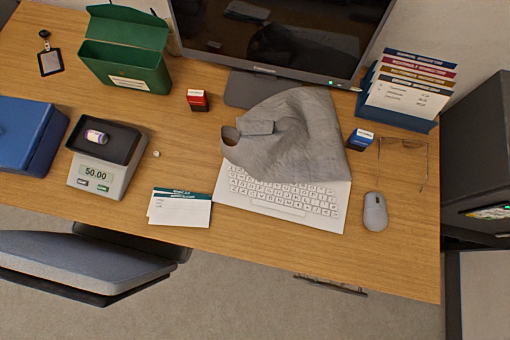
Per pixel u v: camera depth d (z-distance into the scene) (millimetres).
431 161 771
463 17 676
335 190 714
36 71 825
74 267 522
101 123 707
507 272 1058
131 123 779
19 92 800
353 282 661
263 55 683
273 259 672
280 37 625
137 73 719
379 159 768
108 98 803
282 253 677
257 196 702
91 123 707
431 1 656
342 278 663
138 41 714
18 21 885
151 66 771
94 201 703
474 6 646
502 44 721
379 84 730
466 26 696
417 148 783
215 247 676
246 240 684
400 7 686
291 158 742
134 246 940
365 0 512
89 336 1242
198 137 772
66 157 739
